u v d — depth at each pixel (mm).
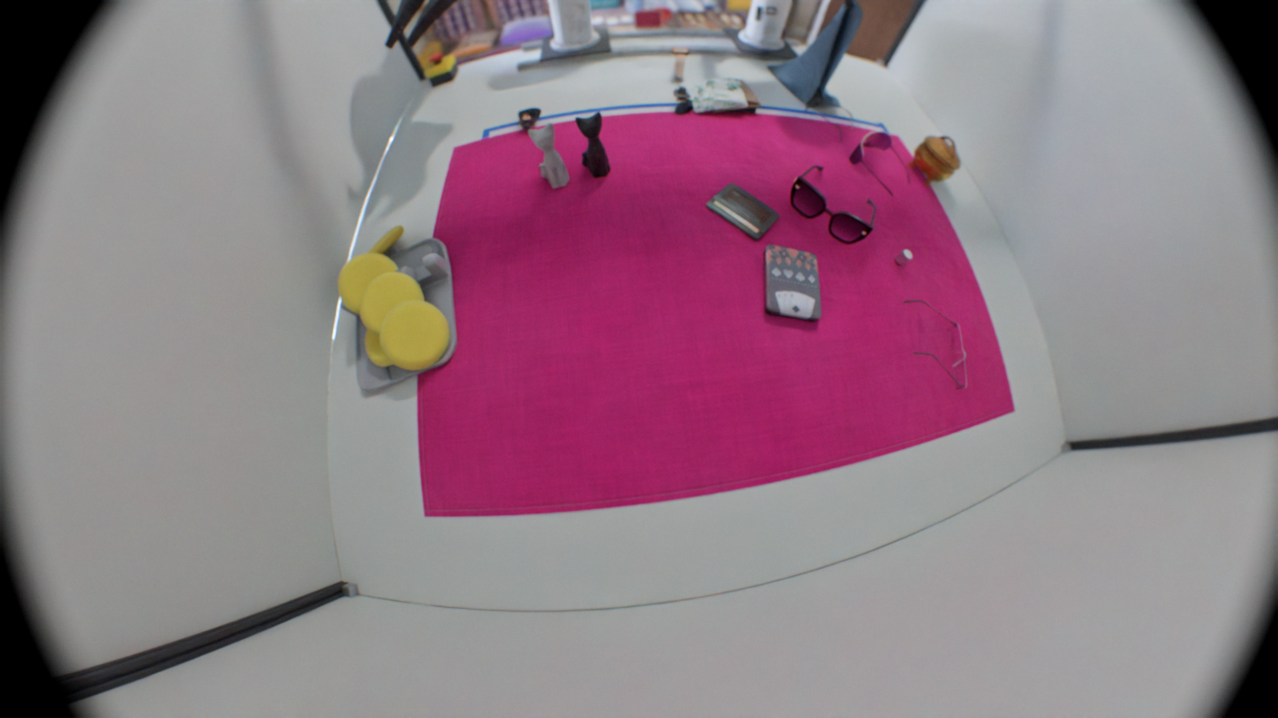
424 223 461
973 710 82
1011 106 336
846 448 392
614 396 403
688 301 430
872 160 509
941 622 174
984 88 376
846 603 261
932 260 460
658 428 395
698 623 292
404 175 490
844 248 455
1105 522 147
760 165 488
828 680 164
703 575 360
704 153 491
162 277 120
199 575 126
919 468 386
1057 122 251
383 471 377
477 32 1571
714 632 270
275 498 265
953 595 200
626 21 1248
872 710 121
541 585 354
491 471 381
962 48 366
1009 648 108
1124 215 192
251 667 111
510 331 419
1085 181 248
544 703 178
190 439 158
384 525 361
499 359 411
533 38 1531
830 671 173
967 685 102
